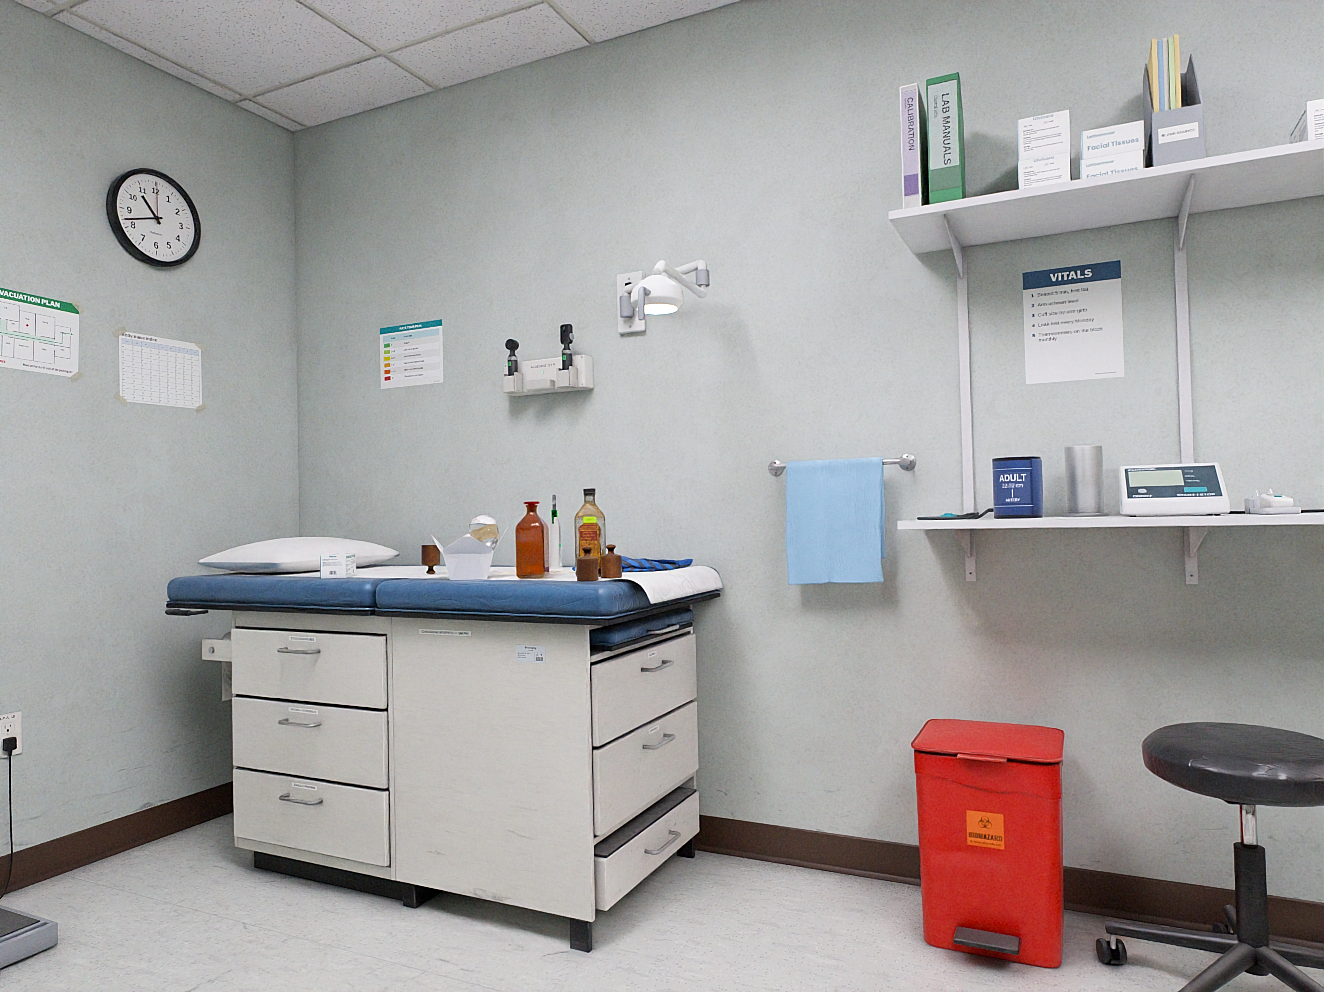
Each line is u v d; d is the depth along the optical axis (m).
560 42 2.721
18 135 2.453
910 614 2.310
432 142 3.027
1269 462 1.969
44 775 2.465
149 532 2.763
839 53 2.406
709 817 2.551
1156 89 1.828
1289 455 1.953
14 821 2.393
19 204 2.450
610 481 2.708
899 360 2.328
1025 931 1.875
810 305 2.435
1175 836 2.042
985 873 1.909
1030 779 1.866
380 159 3.130
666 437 2.626
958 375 2.262
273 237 3.224
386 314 3.111
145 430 2.761
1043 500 2.172
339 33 2.643
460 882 2.128
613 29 2.655
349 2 2.485
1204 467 1.877
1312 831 1.929
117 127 2.708
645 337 2.659
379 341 3.124
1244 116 1.995
